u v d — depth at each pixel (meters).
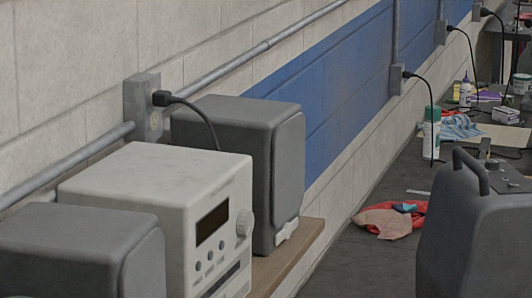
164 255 1.487
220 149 1.957
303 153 2.062
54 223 1.438
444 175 2.359
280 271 1.926
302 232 2.107
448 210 2.293
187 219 1.552
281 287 2.911
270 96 2.649
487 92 5.149
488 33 6.881
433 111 4.108
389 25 3.898
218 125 1.946
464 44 5.835
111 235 1.400
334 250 3.293
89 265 1.340
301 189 2.076
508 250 2.160
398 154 4.301
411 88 4.431
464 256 2.173
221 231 1.676
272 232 1.982
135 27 1.883
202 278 1.625
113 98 1.830
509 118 4.646
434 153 4.156
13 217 1.457
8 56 1.496
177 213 1.551
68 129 1.689
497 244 2.153
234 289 1.758
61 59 1.643
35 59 1.568
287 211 2.019
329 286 3.039
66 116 1.678
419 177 3.962
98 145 1.744
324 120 3.158
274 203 1.952
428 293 2.369
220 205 1.656
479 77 6.619
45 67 1.599
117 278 1.345
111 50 1.803
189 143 1.979
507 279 2.179
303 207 3.037
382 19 3.776
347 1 3.190
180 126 1.978
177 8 2.050
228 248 1.713
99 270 1.338
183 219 1.550
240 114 1.969
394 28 3.944
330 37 3.130
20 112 1.544
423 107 4.754
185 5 2.085
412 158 4.182
